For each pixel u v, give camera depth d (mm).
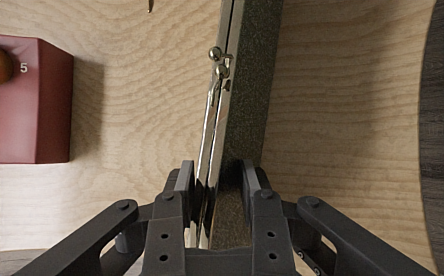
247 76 149
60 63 239
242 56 140
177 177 138
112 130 244
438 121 943
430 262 188
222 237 145
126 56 245
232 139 141
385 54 199
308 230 103
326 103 205
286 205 112
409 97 194
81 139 250
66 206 249
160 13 240
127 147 239
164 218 90
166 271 68
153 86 237
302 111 209
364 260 79
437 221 930
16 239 257
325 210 100
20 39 224
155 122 235
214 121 130
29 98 220
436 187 934
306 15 212
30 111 220
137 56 242
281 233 81
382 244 84
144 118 237
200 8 232
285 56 214
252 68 154
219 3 228
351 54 204
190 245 130
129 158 238
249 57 148
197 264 78
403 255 81
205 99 226
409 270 76
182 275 65
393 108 196
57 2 262
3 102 224
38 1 266
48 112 226
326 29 208
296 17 214
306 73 210
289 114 211
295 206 111
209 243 128
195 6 233
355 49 203
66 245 85
